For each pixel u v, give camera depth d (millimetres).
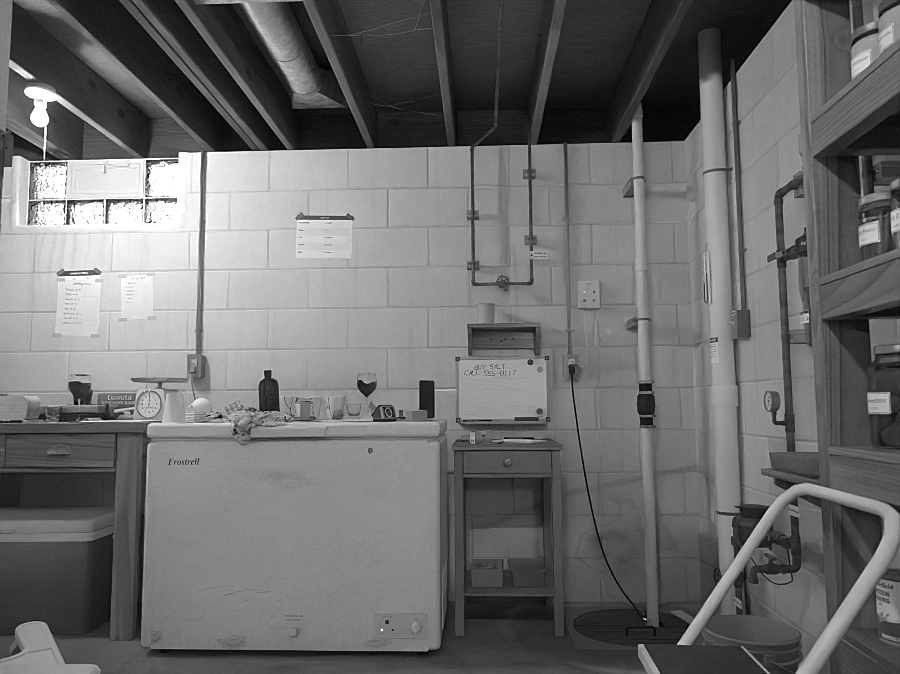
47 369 3464
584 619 2996
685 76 3253
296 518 2594
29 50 2707
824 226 1303
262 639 2560
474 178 3456
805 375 2170
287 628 2559
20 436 2827
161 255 3491
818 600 2097
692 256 3303
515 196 3438
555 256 3402
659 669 1207
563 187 3432
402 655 2574
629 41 2937
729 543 2650
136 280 3483
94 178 3623
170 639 2575
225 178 3513
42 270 3512
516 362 3351
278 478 2611
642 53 2785
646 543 3034
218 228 3491
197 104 3313
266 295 3449
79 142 3652
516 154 3457
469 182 3455
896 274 1054
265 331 3433
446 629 2871
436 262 3426
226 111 3059
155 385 3433
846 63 1330
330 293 3435
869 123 1158
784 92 2293
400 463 2595
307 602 2565
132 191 3599
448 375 3372
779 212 2135
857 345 1281
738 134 2702
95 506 3391
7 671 1645
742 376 2687
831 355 1281
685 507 3268
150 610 2587
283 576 2577
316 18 2329
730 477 2669
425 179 3466
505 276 3283
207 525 2607
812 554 2132
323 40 2469
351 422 2623
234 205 3498
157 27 2376
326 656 2569
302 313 3433
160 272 3485
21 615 2840
